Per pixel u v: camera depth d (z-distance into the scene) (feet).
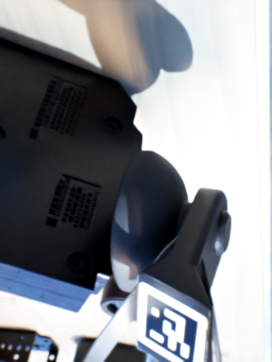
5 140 0.540
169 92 0.637
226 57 0.584
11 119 0.556
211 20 0.550
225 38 0.565
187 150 0.713
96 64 0.622
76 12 0.570
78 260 0.498
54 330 1.312
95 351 0.383
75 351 1.314
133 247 0.443
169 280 0.387
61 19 0.580
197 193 0.465
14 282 0.497
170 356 0.411
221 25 0.553
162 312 0.397
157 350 0.418
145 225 0.443
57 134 0.565
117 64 0.617
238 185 0.753
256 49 0.572
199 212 0.444
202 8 0.541
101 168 0.560
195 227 0.429
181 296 0.378
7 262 0.472
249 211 0.797
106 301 0.984
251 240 0.857
